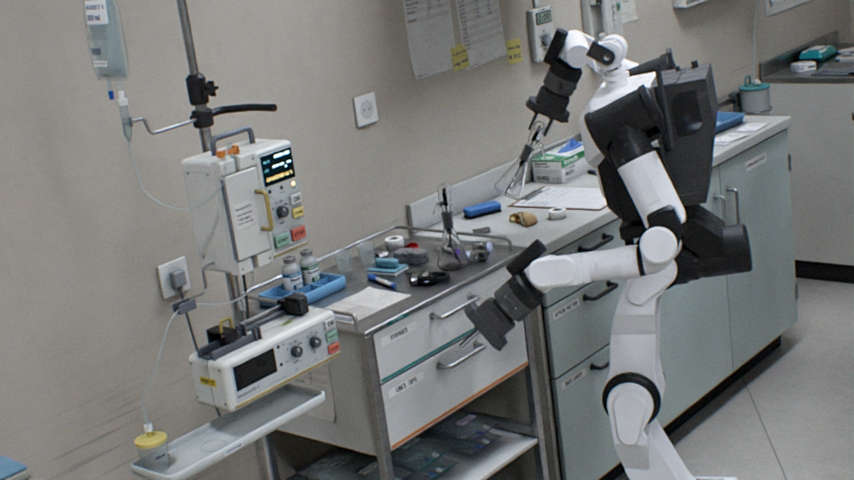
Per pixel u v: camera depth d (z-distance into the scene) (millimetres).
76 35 2811
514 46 4038
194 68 2472
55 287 2822
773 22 5427
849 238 5310
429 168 3770
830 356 4684
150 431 2395
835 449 3986
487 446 3461
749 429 4199
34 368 2798
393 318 2966
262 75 3238
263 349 2492
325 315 2622
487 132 3970
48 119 2774
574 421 3647
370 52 3536
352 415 3025
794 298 4729
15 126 2714
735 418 4292
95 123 2867
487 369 3267
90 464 2932
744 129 4435
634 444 3062
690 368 4154
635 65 3354
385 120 3606
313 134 3393
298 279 3207
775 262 4579
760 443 4093
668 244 2624
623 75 2871
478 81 3915
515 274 2769
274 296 3225
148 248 3008
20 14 2702
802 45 5621
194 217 2463
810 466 3902
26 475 2407
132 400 3008
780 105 5336
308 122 3375
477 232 3611
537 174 4104
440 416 3134
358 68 3504
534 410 3447
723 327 4309
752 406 4364
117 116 2911
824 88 5187
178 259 3069
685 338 4111
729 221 4280
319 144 3413
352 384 2991
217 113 2559
